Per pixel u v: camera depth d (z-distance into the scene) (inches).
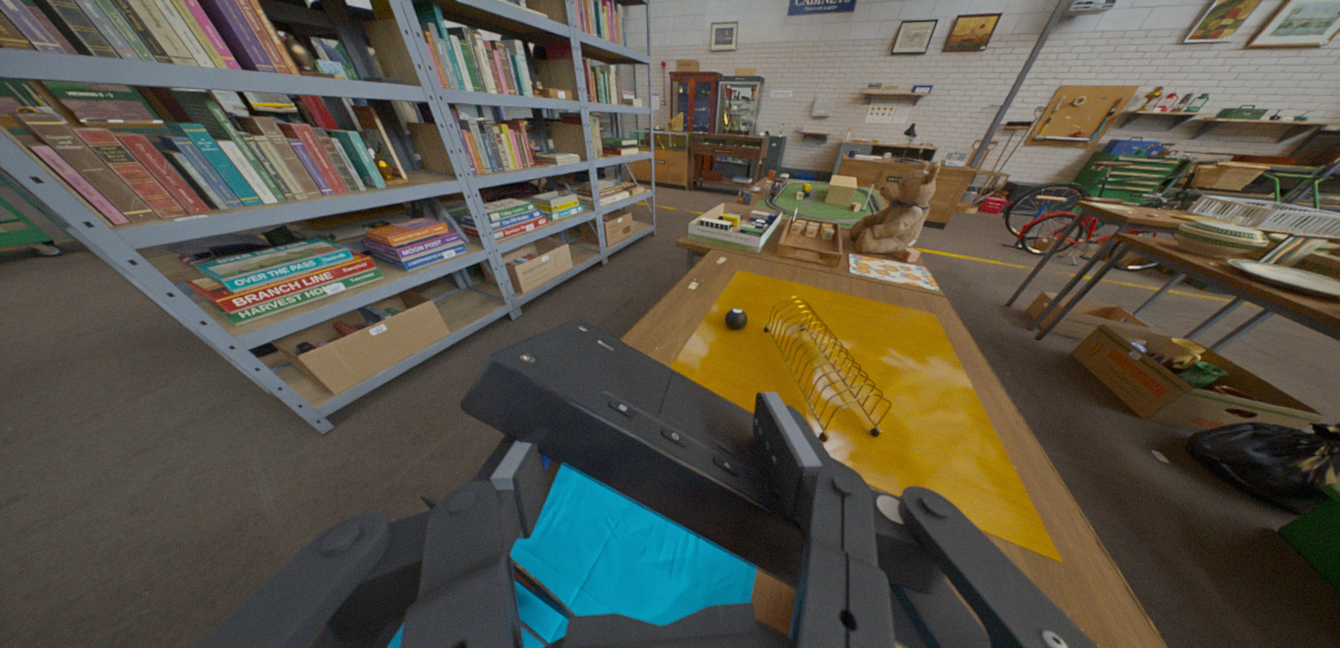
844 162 155.99
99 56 26.56
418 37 43.11
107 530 34.23
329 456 42.42
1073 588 12.52
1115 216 62.32
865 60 195.95
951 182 142.80
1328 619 32.43
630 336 25.40
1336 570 34.65
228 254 43.74
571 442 3.18
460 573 1.99
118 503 36.49
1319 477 39.27
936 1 171.71
